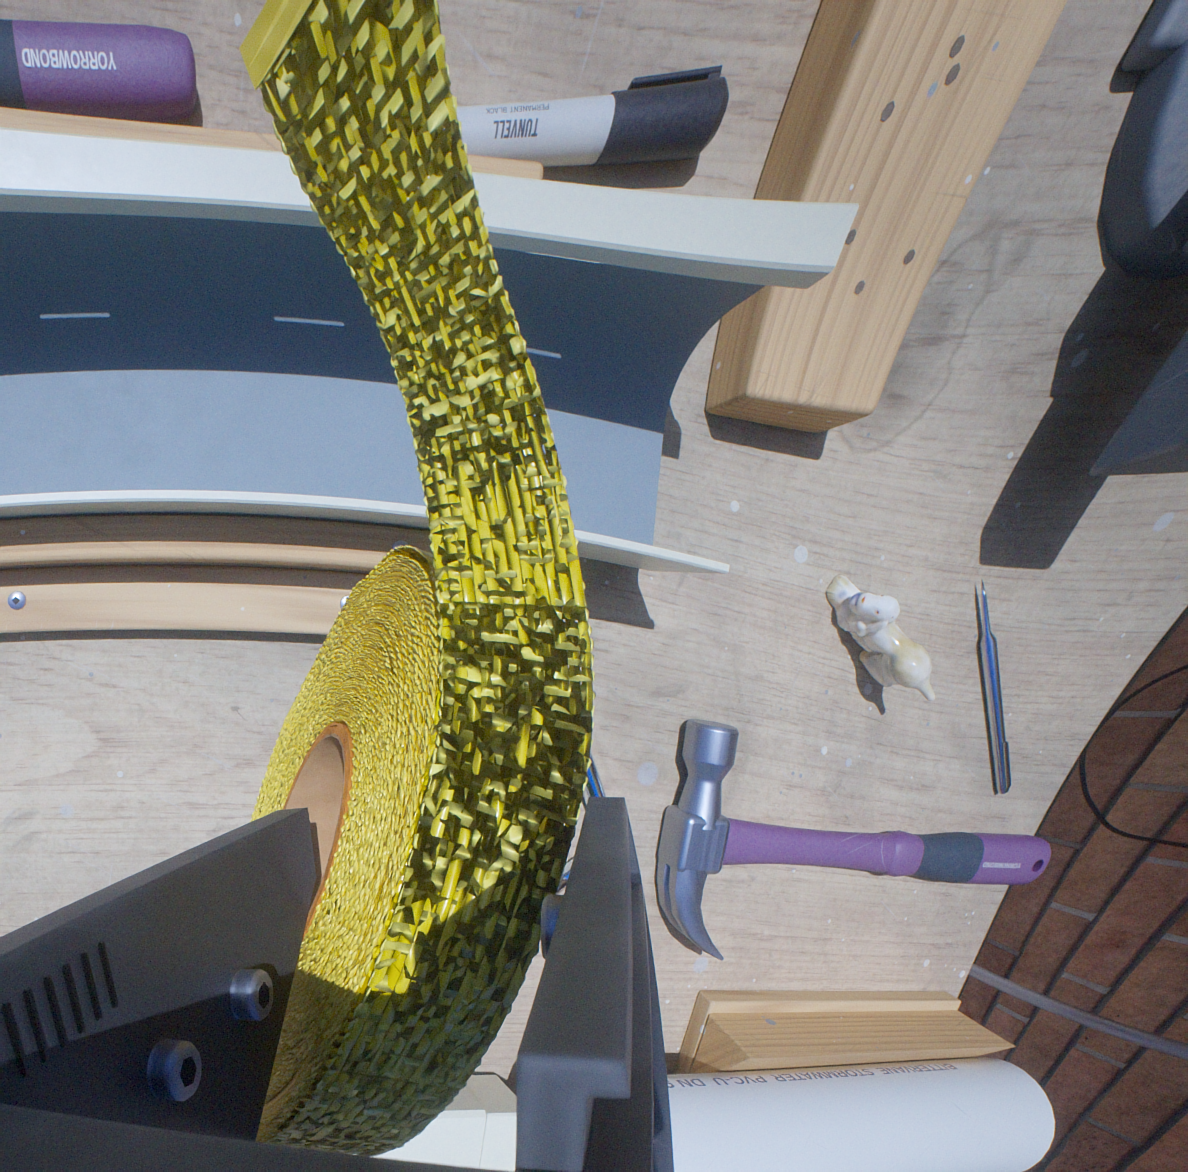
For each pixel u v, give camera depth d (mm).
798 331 261
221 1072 89
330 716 125
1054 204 275
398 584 104
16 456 293
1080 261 284
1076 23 255
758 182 263
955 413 305
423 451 86
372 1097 94
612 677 369
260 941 97
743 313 270
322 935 103
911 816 409
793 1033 428
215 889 86
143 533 290
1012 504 325
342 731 115
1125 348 299
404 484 309
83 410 286
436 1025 88
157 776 385
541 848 82
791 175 248
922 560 336
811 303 257
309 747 134
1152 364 303
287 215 193
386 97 65
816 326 261
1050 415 308
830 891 432
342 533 294
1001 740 379
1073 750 392
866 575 340
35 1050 61
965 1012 1390
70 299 254
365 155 69
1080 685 372
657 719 380
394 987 84
